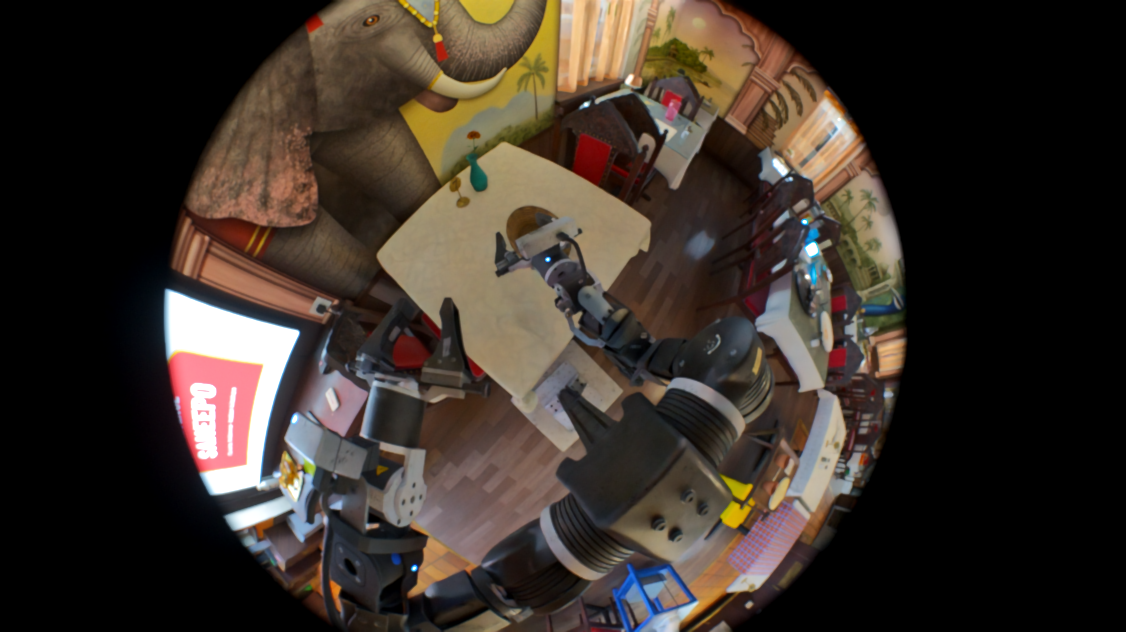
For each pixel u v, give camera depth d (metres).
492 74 0.532
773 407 1.156
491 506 1.098
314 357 0.617
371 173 0.516
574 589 0.090
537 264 0.340
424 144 0.604
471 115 0.650
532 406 0.699
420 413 0.162
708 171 1.799
